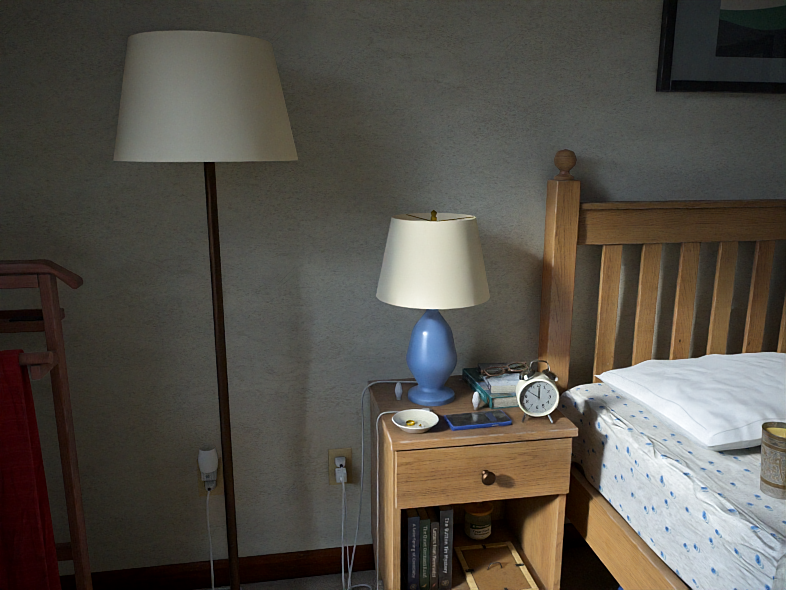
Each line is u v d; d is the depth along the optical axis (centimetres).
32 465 134.2
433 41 167.7
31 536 137.9
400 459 145.8
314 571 194.2
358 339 181.9
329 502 191.4
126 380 173.1
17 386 130.2
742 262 197.8
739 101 186.0
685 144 186.1
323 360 181.4
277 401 181.7
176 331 172.6
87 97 156.5
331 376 182.9
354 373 183.9
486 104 173.6
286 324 177.3
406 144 172.3
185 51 125.6
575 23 173.0
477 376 176.7
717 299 191.9
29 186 158.6
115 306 168.4
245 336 176.1
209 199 146.3
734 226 186.8
